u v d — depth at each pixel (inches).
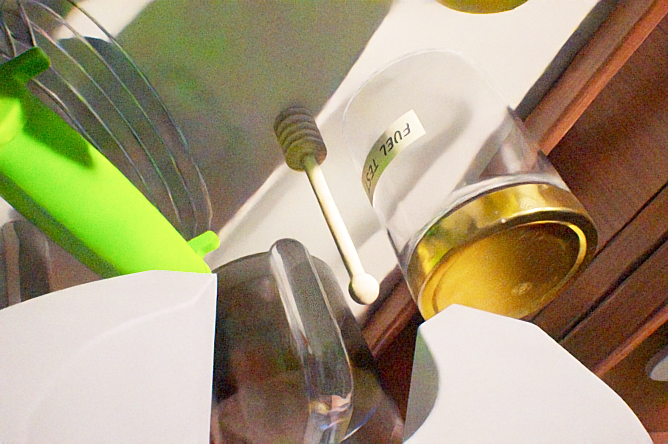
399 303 19.32
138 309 4.07
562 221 11.65
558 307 16.63
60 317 3.80
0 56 11.65
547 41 14.85
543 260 12.44
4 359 3.23
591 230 12.11
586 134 16.50
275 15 12.56
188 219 15.54
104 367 3.65
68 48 11.88
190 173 14.61
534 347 4.34
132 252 10.28
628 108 15.65
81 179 9.31
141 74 12.51
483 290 12.58
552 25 14.58
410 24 13.53
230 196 15.41
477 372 3.64
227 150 14.45
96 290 4.46
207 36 12.47
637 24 14.11
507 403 3.31
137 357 3.95
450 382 3.45
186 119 13.61
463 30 14.01
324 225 17.00
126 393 3.91
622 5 14.42
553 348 4.40
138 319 3.89
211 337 5.42
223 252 16.64
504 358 3.97
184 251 11.23
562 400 3.45
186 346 4.41
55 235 9.71
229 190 15.27
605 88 16.21
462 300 12.62
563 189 11.97
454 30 13.94
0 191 9.02
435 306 12.46
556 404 3.39
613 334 15.36
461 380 3.50
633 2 14.21
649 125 15.18
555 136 15.71
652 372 17.74
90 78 12.31
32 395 2.97
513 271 12.41
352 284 11.69
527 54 14.95
